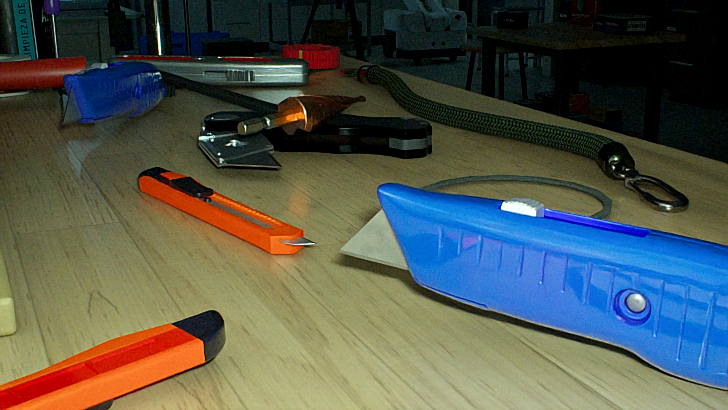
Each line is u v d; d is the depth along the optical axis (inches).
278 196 17.07
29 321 11.65
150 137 22.22
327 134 20.22
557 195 16.90
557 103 132.10
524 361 10.39
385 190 11.23
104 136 22.40
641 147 20.55
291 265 13.50
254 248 14.26
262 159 18.53
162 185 16.74
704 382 9.59
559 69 130.72
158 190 16.75
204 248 14.28
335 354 10.63
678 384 9.82
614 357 10.46
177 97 27.68
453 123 22.66
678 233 14.70
